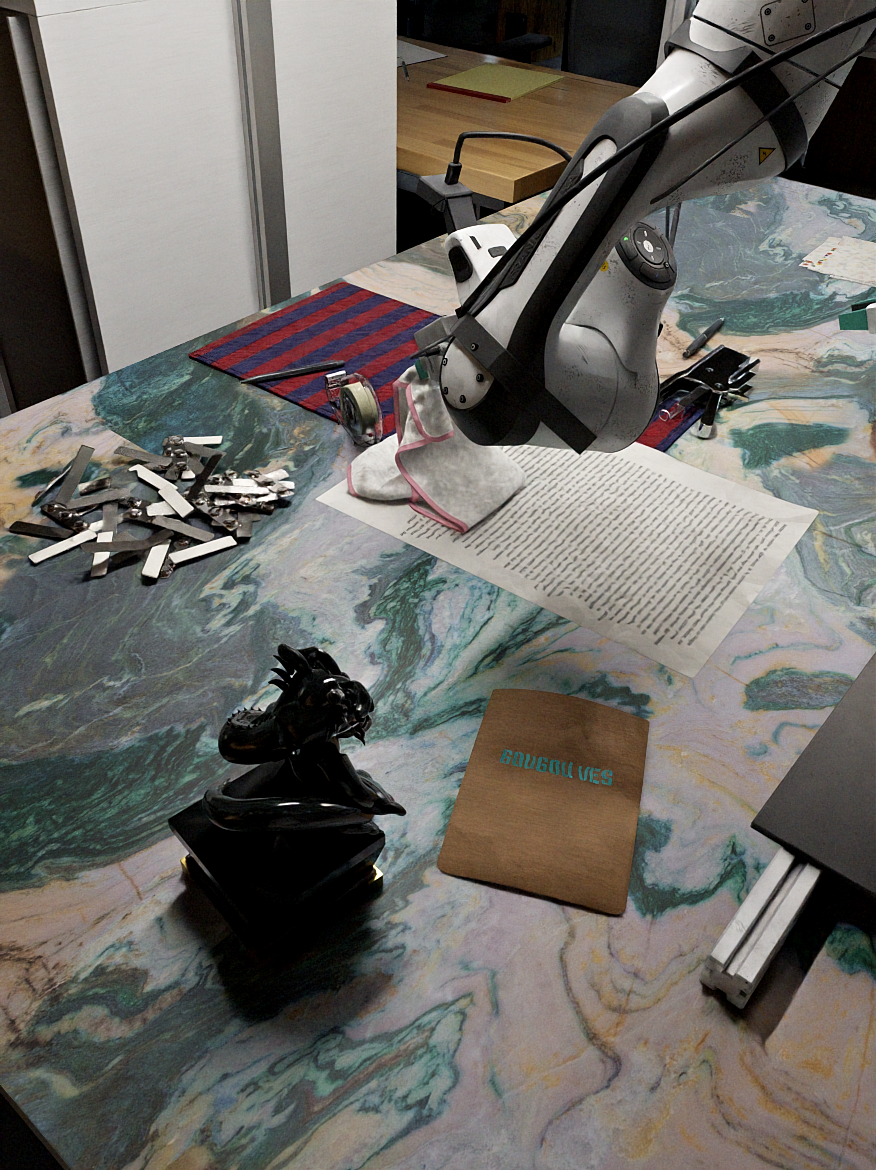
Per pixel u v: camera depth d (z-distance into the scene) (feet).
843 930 2.159
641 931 2.143
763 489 3.469
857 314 3.809
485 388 2.337
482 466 3.365
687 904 2.197
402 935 2.120
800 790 2.299
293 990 2.020
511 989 2.034
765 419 3.843
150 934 2.107
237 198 5.488
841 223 5.524
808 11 2.006
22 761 2.455
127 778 2.423
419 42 8.893
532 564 3.108
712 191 2.220
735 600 3.000
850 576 3.107
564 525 3.252
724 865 2.277
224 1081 1.879
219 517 3.193
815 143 14.101
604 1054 1.937
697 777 2.473
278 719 1.951
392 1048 1.935
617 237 2.215
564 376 2.377
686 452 3.643
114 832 2.302
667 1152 1.805
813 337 4.408
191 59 4.913
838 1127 1.847
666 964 2.086
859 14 1.836
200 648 2.780
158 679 2.683
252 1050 1.925
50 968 2.043
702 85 2.104
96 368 5.484
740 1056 1.942
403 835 2.316
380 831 2.083
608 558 3.141
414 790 2.418
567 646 2.826
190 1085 1.872
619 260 2.407
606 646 2.831
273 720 1.945
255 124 5.243
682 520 3.311
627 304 2.457
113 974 2.036
